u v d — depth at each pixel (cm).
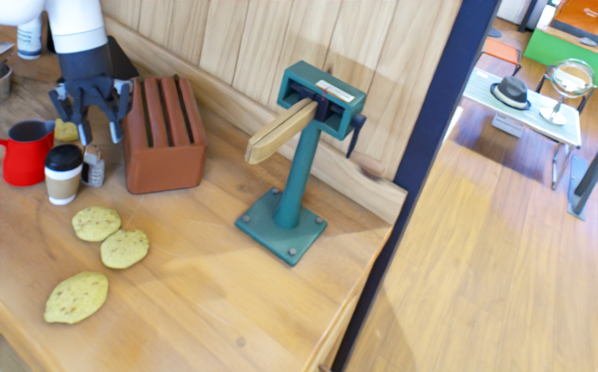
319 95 83.0
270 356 73.5
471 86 295.8
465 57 90.4
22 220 84.0
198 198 98.4
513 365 175.2
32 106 110.5
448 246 219.6
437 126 96.5
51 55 130.7
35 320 71.0
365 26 99.6
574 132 274.5
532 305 200.7
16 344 71.0
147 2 131.8
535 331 190.0
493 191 265.2
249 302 80.6
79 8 71.8
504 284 207.1
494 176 278.2
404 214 105.2
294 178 91.7
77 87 76.0
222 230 92.7
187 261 84.7
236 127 122.3
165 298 77.6
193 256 86.0
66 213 87.3
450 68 92.3
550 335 190.4
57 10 70.9
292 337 77.0
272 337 76.2
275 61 113.9
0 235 80.9
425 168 100.0
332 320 81.4
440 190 254.6
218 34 121.3
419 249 213.7
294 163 91.1
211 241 89.8
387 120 102.0
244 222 94.1
